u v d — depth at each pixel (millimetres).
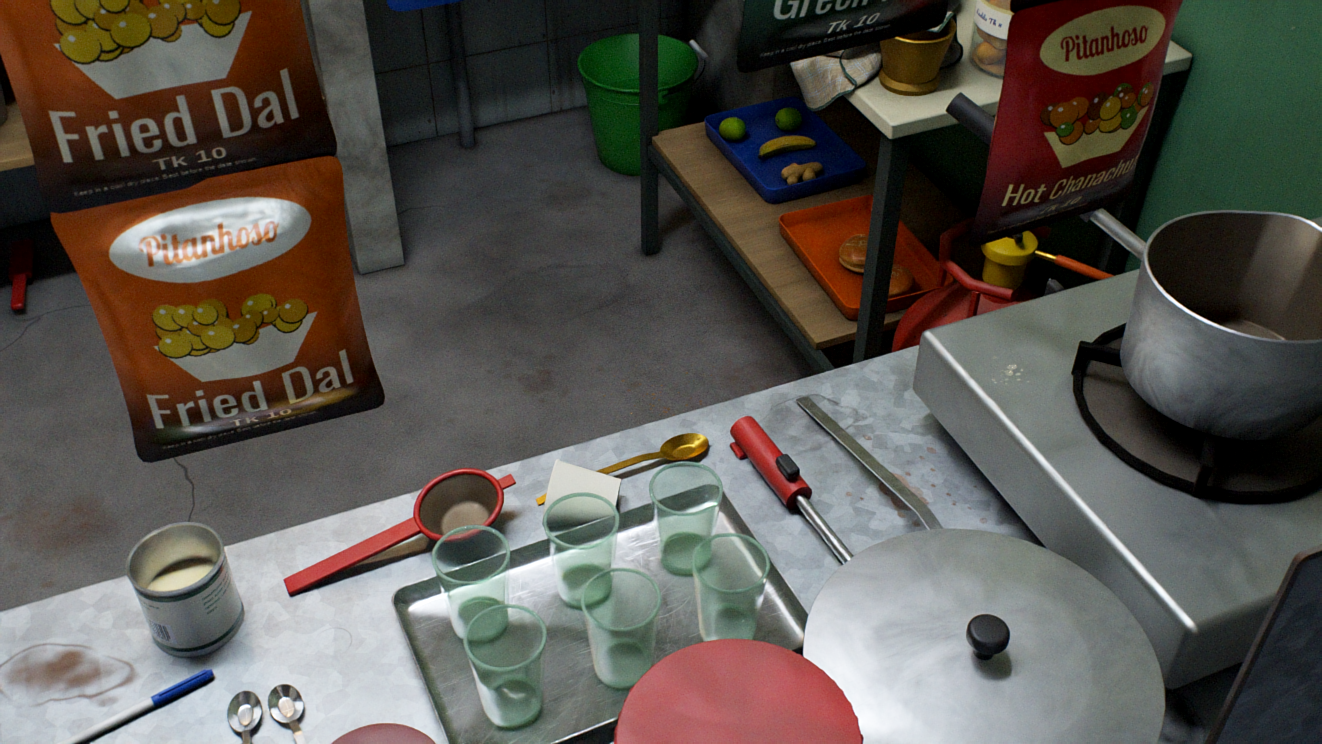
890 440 1229
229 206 400
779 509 1164
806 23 437
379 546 1107
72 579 2211
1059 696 855
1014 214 538
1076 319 1197
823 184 2534
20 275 2783
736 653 774
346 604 1083
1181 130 1950
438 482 1150
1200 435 1082
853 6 438
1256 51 1779
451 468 2408
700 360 2636
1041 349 1166
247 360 421
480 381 2587
